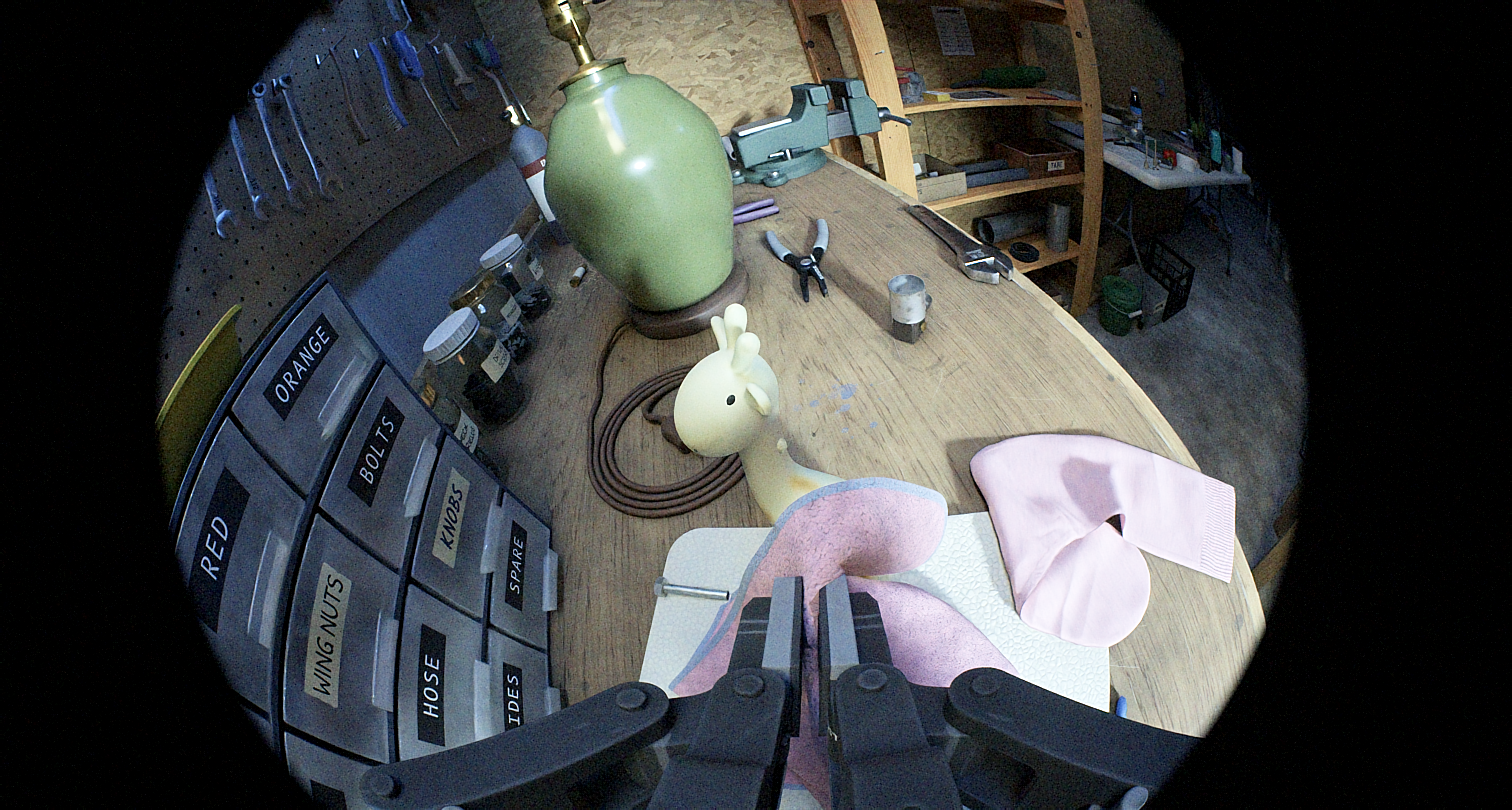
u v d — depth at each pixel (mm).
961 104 843
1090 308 1398
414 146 428
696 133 308
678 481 312
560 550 298
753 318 419
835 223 512
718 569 251
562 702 213
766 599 98
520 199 869
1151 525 162
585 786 53
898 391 306
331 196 241
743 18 879
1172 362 1058
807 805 140
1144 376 1092
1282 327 689
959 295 356
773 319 408
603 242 340
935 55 981
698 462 318
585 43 266
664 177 306
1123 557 162
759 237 539
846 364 340
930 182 1028
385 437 172
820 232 483
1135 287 1150
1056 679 138
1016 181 1061
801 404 326
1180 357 1049
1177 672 95
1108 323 1263
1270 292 837
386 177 365
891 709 51
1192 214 1548
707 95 1043
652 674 213
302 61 142
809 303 409
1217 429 794
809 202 579
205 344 63
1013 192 1039
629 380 411
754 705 57
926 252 416
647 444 346
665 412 365
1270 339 744
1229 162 596
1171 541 148
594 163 290
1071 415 240
